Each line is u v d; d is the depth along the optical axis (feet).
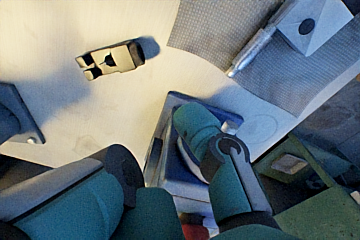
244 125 0.825
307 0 0.457
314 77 0.663
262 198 0.218
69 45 0.602
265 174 4.776
